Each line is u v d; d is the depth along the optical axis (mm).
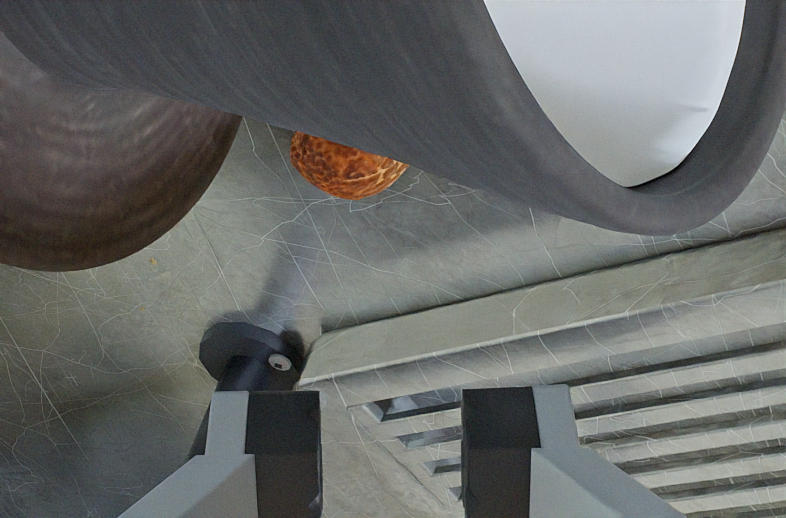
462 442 265
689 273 395
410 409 476
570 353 415
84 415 539
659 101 278
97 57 275
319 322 467
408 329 444
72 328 505
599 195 227
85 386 526
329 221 435
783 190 382
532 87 282
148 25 256
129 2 255
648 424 426
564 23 291
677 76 281
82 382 525
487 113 215
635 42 287
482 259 428
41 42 280
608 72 283
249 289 466
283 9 229
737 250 390
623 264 412
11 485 587
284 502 249
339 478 523
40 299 498
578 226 409
